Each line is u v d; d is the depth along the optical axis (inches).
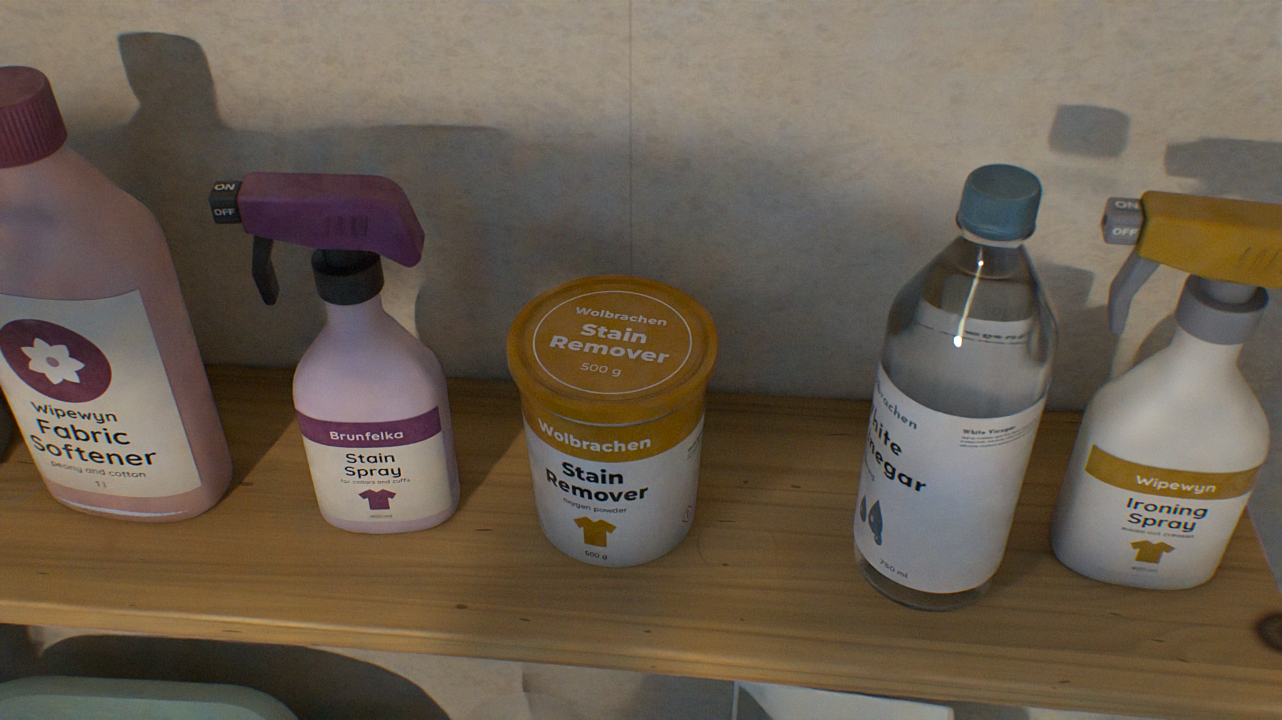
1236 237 21.83
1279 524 32.71
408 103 27.94
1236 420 24.04
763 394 32.09
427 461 27.48
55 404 27.19
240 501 29.89
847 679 25.92
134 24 27.57
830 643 26.20
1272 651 25.69
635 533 27.09
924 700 39.27
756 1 25.43
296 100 28.27
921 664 25.74
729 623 26.66
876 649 26.05
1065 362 30.25
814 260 29.26
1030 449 24.29
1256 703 24.84
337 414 26.43
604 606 27.12
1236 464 24.37
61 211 24.37
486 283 30.92
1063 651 25.85
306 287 31.73
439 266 30.76
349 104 28.15
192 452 28.30
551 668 40.73
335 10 26.73
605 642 26.43
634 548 27.43
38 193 24.20
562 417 25.07
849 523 28.60
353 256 24.58
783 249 29.17
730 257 29.50
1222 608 26.50
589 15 26.07
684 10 25.74
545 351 25.83
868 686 25.98
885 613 26.71
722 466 30.07
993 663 25.70
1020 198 21.11
